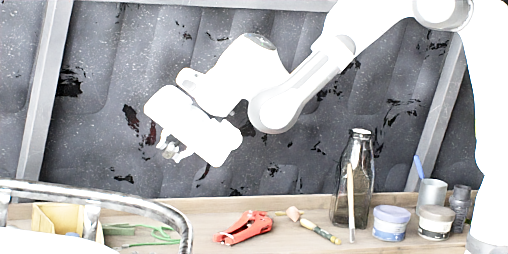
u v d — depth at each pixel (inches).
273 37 124.00
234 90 111.71
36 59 114.04
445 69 133.34
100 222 120.22
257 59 110.65
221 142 113.85
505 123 106.18
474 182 144.27
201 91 111.91
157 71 120.16
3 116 115.79
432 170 137.66
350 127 133.14
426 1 105.60
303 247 121.17
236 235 119.29
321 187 135.26
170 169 126.12
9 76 114.03
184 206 125.50
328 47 108.11
